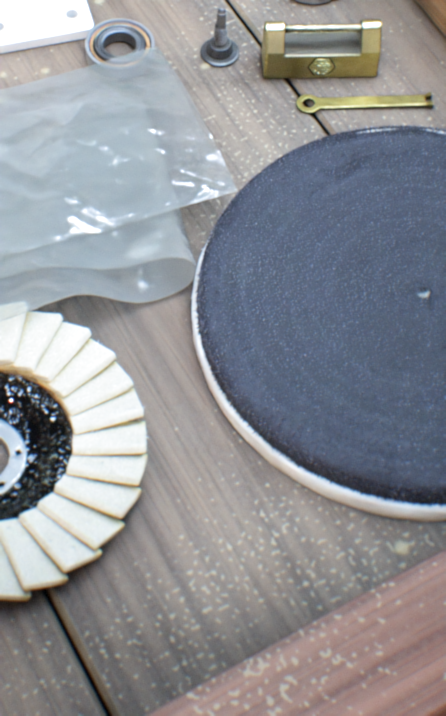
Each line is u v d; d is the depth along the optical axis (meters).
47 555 0.661
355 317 0.720
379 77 0.826
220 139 0.801
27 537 0.663
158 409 0.715
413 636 0.611
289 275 0.732
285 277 0.732
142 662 0.650
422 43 0.839
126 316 0.742
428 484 0.676
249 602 0.665
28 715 0.638
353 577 0.672
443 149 0.775
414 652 0.608
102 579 0.670
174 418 0.712
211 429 0.709
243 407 0.698
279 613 0.663
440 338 0.715
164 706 0.595
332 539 0.681
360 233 0.746
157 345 0.733
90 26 0.834
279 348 0.711
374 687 0.600
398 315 0.721
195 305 0.736
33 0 0.844
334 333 0.715
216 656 0.652
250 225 0.748
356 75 0.824
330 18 0.848
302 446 0.685
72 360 0.713
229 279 0.731
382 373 0.704
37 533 0.661
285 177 0.764
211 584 0.669
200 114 0.810
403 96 0.816
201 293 0.730
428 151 0.774
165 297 0.748
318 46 0.816
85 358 0.711
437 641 0.610
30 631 0.657
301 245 0.742
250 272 0.733
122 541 0.679
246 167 0.792
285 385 0.700
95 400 0.697
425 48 0.838
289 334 0.715
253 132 0.804
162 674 0.648
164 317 0.742
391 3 0.855
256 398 0.697
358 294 0.727
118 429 0.694
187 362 0.728
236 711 0.594
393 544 0.681
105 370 0.711
